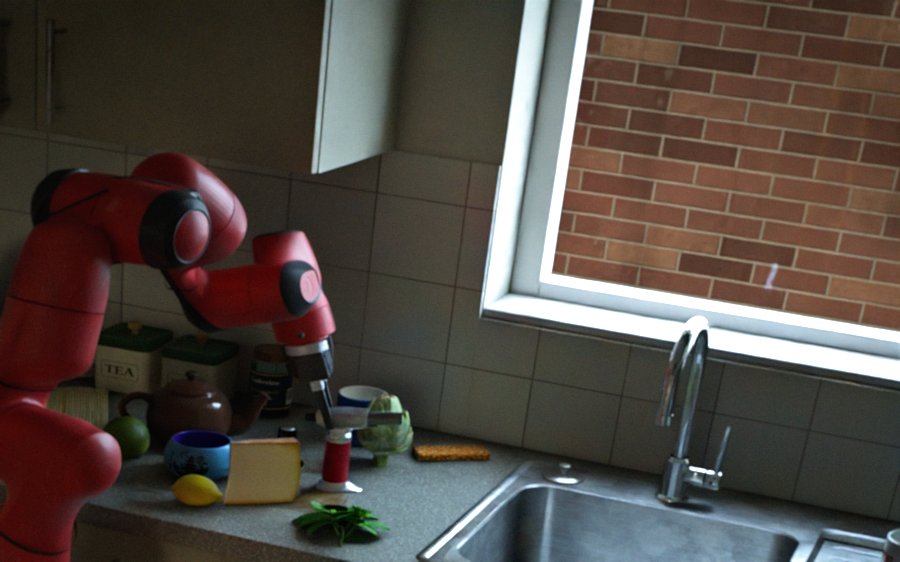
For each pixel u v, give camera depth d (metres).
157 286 2.979
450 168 2.706
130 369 2.922
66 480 1.937
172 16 2.434
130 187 1.983
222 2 2.399
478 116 2.663
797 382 2.662
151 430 2.700
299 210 2.826
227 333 2.972
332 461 2.578
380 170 2.747
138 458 2.653
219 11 2.407
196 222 1.979
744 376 2.687
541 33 2.677
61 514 2.005
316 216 2.820
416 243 2.780
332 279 2.859
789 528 2.627
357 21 2.459
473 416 2.878
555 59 2.713
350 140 2.556
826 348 2.750
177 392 2.669
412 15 2.630
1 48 2.548
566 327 2.762
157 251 1.967
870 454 2.672
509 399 2.842
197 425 2.666
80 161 2.926
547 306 2.840
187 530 2.429
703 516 2.648
